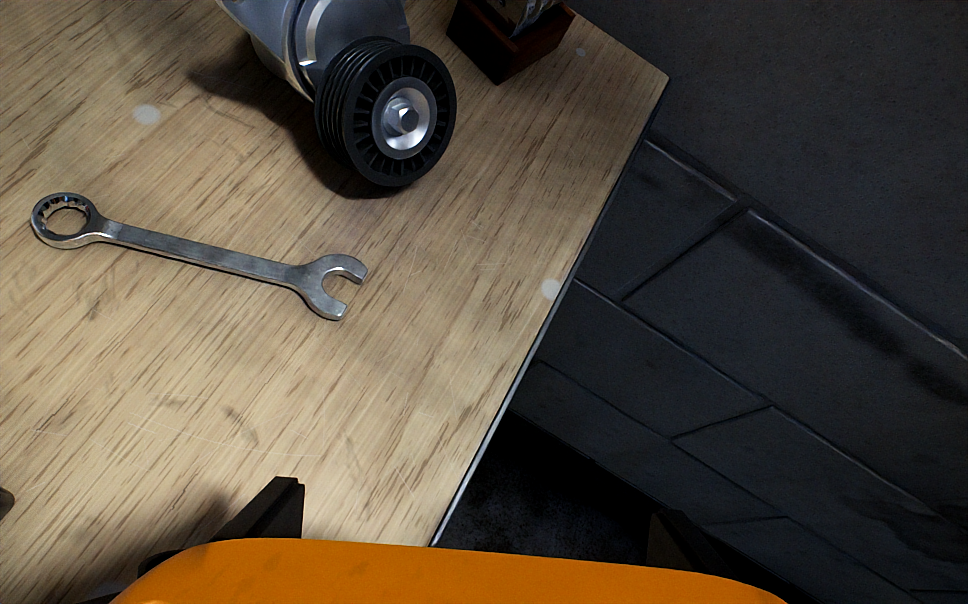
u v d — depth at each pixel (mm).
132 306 240
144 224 254
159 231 254
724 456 805
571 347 763
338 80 254
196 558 89
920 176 397
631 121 369
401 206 296
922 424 583
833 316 527
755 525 931
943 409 555
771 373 626
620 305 657
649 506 1066
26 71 261
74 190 250
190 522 220
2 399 215
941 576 795
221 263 251
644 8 392
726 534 1009
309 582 84
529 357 289
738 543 1016
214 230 262
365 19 260
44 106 258
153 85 278
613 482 1054
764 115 412
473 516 1126
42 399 219
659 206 518
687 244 543
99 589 205
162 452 225
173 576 85
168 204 260
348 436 248
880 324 510
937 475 634
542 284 305
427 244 293
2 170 244
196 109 280
